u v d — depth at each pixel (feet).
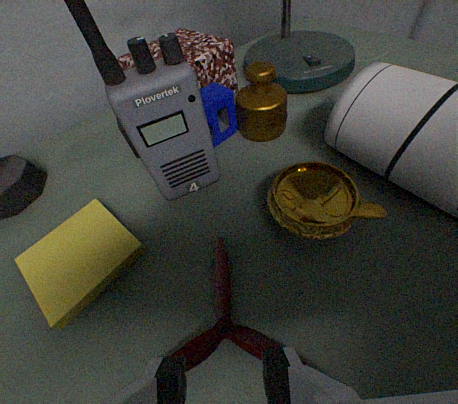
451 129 0.476
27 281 0.579
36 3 0.860
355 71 1.045
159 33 1.174
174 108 0.505
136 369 0.472
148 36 1.151
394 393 0.407
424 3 2.705
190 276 0.574
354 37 1.249
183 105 0.509
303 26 1.416
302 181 0.638
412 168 0.532
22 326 0.548
